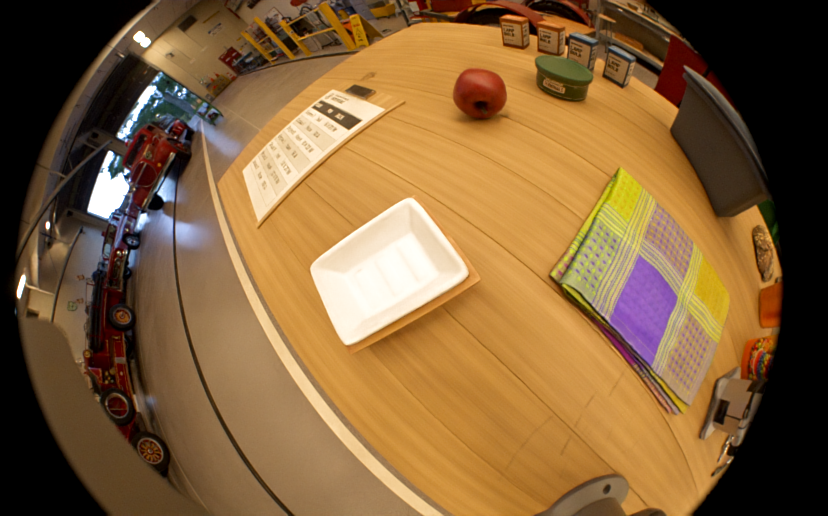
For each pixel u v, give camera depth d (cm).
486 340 18.2
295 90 224.2
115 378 217.9
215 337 163.6
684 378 8.2
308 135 32.3
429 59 28.7
